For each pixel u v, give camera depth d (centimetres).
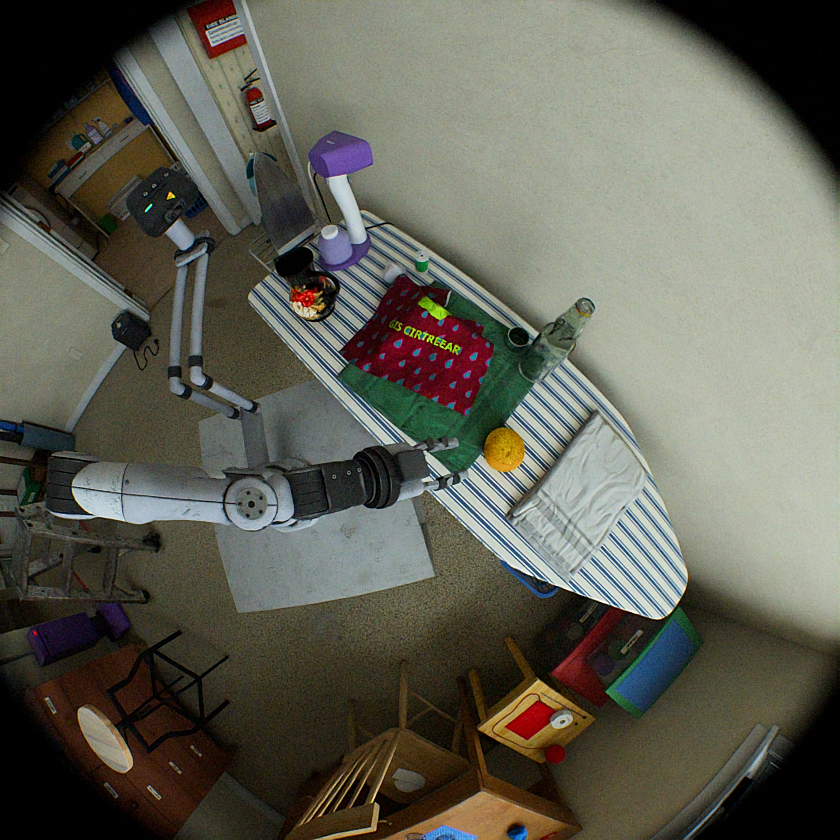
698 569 72.0
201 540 130.4
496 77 22.3
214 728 104.4
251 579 54.8
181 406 145.1
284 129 57.4
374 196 65.6
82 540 81.7
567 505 49.0
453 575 129.0
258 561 55.7
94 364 136.8
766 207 13.1
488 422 52.8
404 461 30.3
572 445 51.2
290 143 62.7
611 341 49.3
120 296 127.1
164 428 142.5
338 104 41.1
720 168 14.4
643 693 65.0
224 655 117.3
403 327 51.4
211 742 90.9
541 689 79.7
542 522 48.5
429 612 125.5
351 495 28.5
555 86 19.4
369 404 53.4
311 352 55.6
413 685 117.2
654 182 21.9
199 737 88.1
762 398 27.6
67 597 71.3
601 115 19.3
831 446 18.7
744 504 41.3
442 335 52.0
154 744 54.7
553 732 74.8
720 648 63.4
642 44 9.4
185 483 20.7
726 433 37.8
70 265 82.5
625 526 48.9
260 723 108.3
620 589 46.5
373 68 29.1
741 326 25.0
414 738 74.2
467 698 101.0
